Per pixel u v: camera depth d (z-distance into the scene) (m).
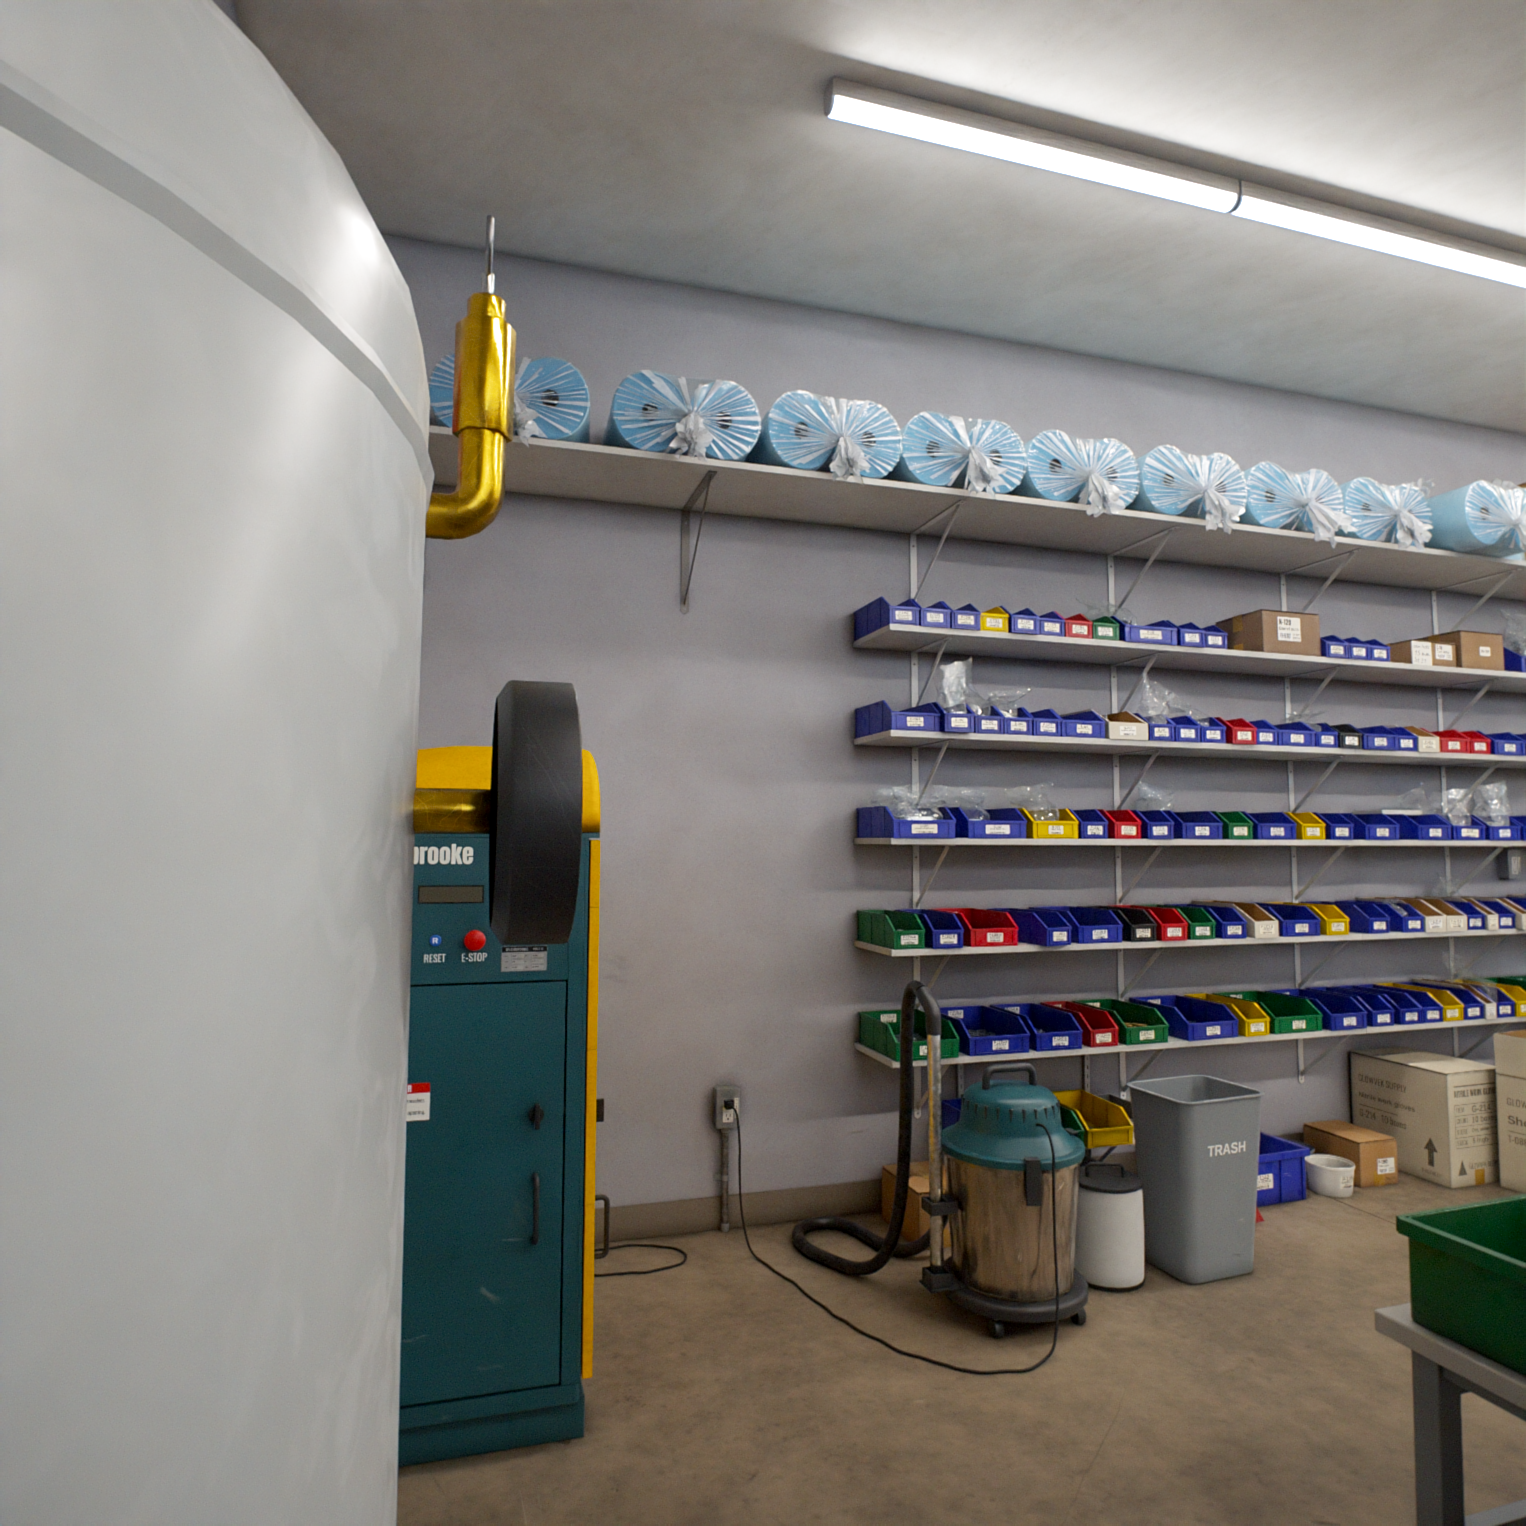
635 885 3.061
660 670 3.136
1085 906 3.513
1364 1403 2.095
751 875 3.174
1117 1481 1.842
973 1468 1.882
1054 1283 2.409
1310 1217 3.151
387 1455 0.299
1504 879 4.151
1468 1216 1.494
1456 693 4.148
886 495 3.056
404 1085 0.325
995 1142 2.450
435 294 3.016
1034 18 2.182
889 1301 2.576
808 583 3.309
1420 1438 1.441
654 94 2.417
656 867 3.085
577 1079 1.996
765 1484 1.833
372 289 0.272
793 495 3.060
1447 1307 1.389
